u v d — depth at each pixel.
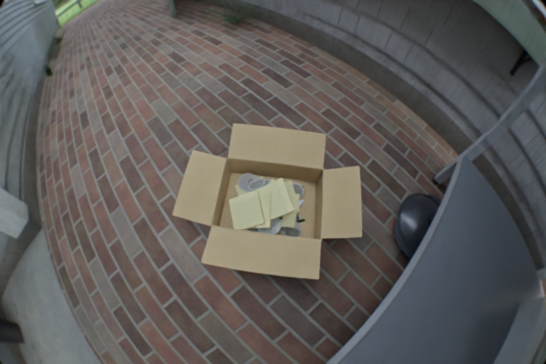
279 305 0.584
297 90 0.961
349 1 0.771
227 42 1.156
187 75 1.004
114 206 0.689
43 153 0.788
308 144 0.667
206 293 0.589
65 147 0.804
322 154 0.666
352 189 0.594
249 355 0.511
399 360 0.320
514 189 0.611
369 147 0.837
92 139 0.823
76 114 0.907
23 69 0.689
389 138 0.866
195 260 0.631
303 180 0.753
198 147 0.807
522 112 0.289
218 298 0.585
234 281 0.611
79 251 0.599
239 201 0.647
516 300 0.326
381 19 0.731
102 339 0.467
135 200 0.705
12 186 0.464
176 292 0.583
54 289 0.506
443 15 0.484
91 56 1.226
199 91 0.946
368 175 0.781
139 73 1.033
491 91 0.518
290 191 0.667
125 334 0.495
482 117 0.631
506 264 0.396
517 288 0.347
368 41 0.880
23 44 0.624
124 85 0.990
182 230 0.670
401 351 0.331
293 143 0.668
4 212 0.362
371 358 0.330
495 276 0.385
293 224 0.627
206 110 0.891
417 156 0.834
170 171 0.760
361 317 0.565
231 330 0.544
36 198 0.651
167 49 1.142
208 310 0.567
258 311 0.574
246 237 0.564
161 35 1.252
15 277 0.455
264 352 0.517
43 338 0.368
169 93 0.943
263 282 0.613
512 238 0.435
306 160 0.666
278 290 0.604
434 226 0.483
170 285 0.591
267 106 0.908
